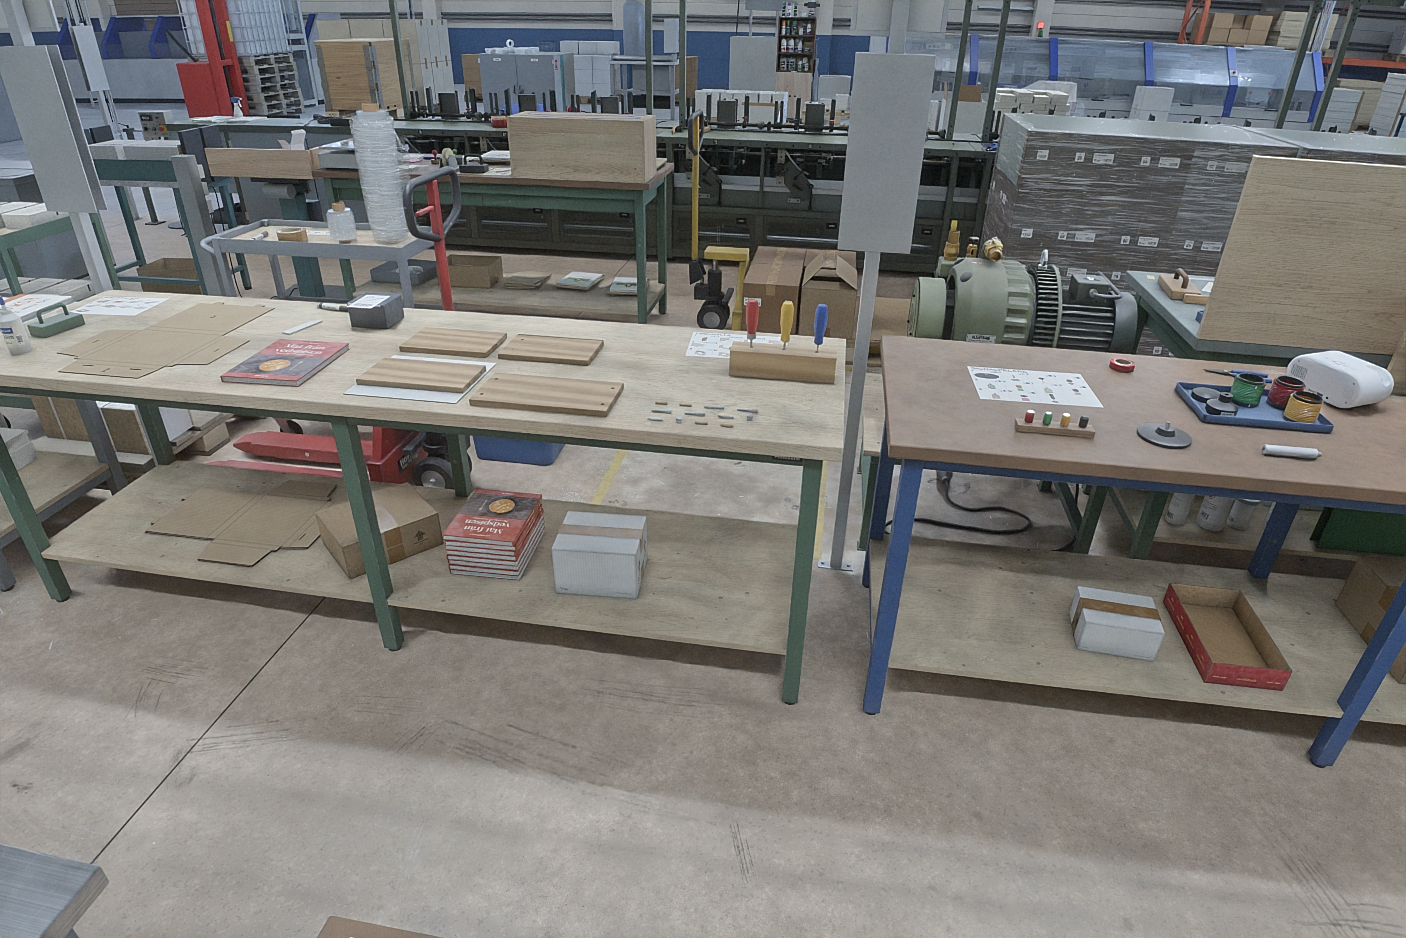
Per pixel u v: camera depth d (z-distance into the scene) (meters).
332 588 2.349
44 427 3.226
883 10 2.004
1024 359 2.223
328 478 2.894
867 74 2.042
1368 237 2.081
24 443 2.924
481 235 6.315
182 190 4.599
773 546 2.576
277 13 13.729
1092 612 2.160
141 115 6.212
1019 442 1.790
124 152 4.725
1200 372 2.171
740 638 2.198
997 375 2.119
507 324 2.450
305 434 3.434
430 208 2.612
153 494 2.777
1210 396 1.977
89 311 2.517
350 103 7.825
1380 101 14.443
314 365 2.109
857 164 2.152
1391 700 2.014
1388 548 2.572
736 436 1.834
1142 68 10.508
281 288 3.474
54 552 2.470
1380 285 2.132
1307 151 3.565
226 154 4.523
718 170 6.246
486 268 4.807
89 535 2.554
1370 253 2.098
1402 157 3.510
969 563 2.513
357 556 2.372
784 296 4.302
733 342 2.152
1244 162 3.632
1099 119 4.277
